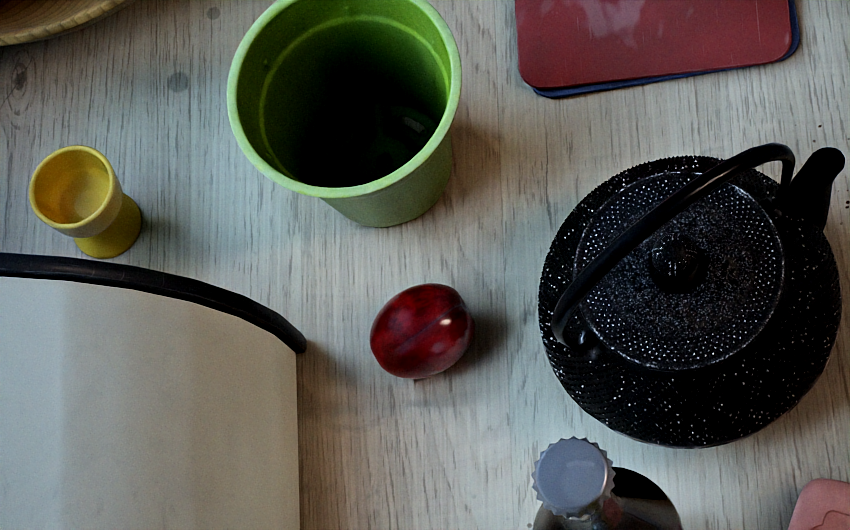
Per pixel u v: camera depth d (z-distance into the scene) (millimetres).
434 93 1182
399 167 1208
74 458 1036
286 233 1216
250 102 1137
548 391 1160
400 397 1174
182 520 1059
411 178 1128
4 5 1263
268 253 1214
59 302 1058
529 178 1199
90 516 1031
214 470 1083
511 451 1154
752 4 1199
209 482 1078
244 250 1217
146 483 1052
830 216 1162
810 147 1176
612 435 1147
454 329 1142
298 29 1151
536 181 1198
